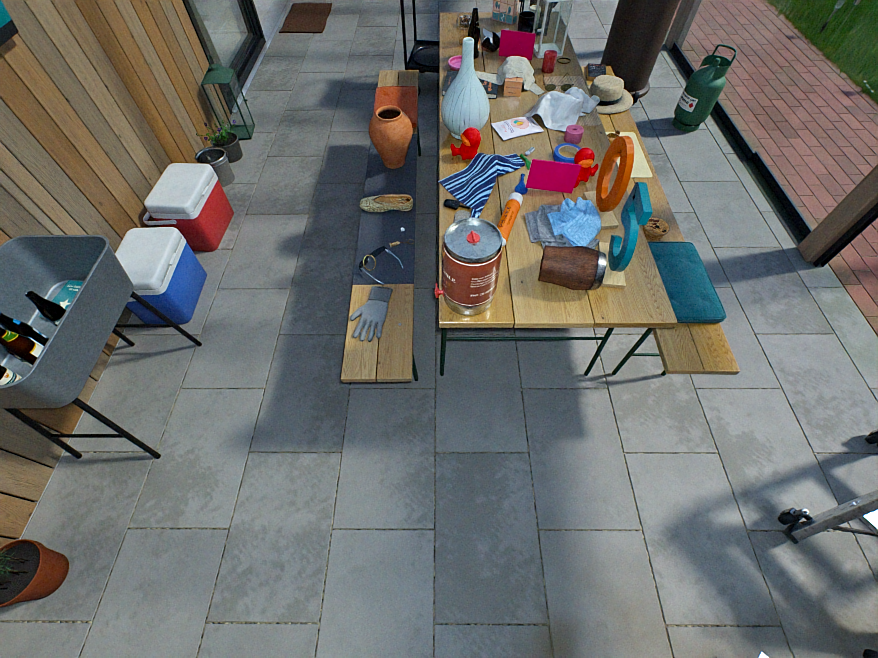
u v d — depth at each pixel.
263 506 1.690
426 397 1.946
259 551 1.601
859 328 2.133
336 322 2.185
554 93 1.770
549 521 1.649
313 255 2.450
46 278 1.646
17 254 1.550
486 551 1.593
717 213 2.613
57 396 1.343
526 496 1.701
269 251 2.472
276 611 1.495
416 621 1.475
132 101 2.232
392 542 1.614
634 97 3.269
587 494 1.703
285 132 3.150
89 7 1.960
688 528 1.630
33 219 1.688
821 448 1.797
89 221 1.959
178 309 2.100
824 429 1.843
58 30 1.800
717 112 3.215
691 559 1.571
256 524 1.654
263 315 2.215
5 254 1.515
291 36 4.045
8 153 1.591
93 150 1.980
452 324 1.249
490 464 1.773
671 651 1.424
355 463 1.781
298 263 2.416
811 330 2.129
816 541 1.601
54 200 1.780
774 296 2.251
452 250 1.066
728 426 1.854
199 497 1.712
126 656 1.428
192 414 1.911
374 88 3.491
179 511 1.683
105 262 1.500
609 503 1.683
